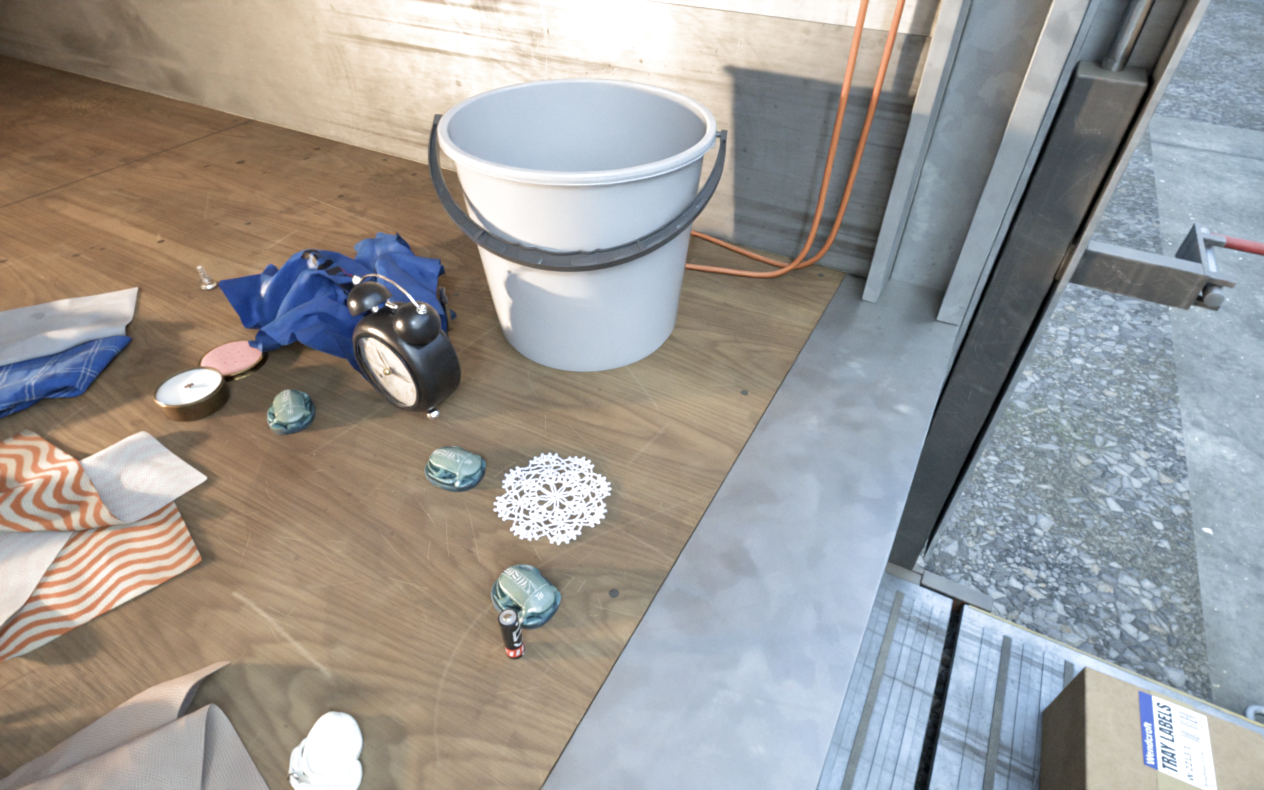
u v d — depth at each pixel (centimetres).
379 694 47.7
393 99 113.4
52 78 153.2
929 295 88.5
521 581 52.2
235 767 43.8
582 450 66.1
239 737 45.3
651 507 60.8
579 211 60.0
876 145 80.7
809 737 45.8
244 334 79.9
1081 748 82.0
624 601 53.5
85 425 67.9
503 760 44.5
